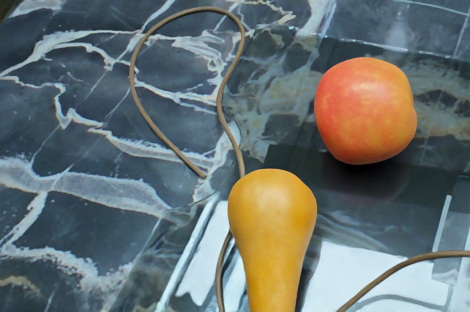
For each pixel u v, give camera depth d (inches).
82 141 21.23
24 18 25.80
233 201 15.79
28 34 25.15
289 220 15.08
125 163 20.30
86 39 24.24
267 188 15.22
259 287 15.12
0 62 24.50
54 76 23.40
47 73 23.57
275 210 15.02
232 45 22.41
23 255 19.05
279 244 15.08
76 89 22.75
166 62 22.60
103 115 21.73
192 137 20.35
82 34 24.46
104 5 25.22
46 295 18.08
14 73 23.96
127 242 18.55
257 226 15.14
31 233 19.46
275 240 15.07
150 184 19.61
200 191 19.07
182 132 20.56
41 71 23.71
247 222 15.29
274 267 15.07
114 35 24.04
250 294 15.38
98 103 22.11
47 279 18.38
